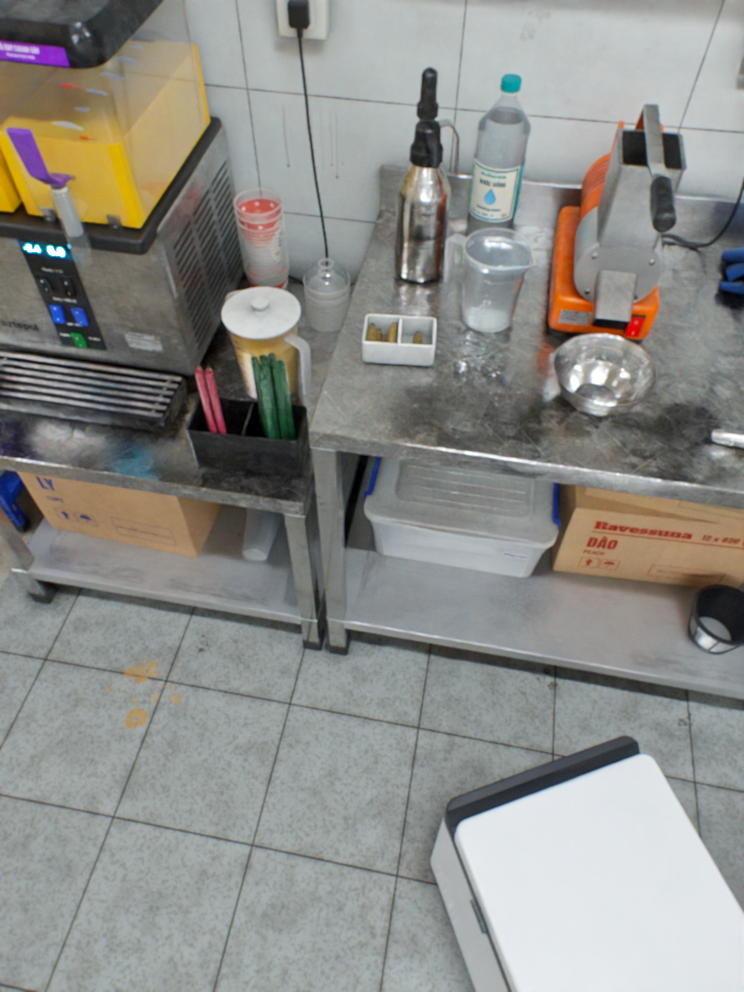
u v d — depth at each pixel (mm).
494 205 1325
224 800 1564
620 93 1296
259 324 1325
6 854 1502
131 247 1168
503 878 1096
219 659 1759
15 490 1916
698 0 1174
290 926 1425
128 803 1560
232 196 1511
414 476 1650
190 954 1398
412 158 1208
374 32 1293
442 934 1417
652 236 1095
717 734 1657
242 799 1565
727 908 1076
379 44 1306
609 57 1256
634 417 1160
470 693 1710
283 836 1521
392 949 1402
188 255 1332
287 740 1641
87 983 1371
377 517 1581
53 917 1435
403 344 1198
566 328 1254
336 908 1443
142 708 1686
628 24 1215
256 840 1516
